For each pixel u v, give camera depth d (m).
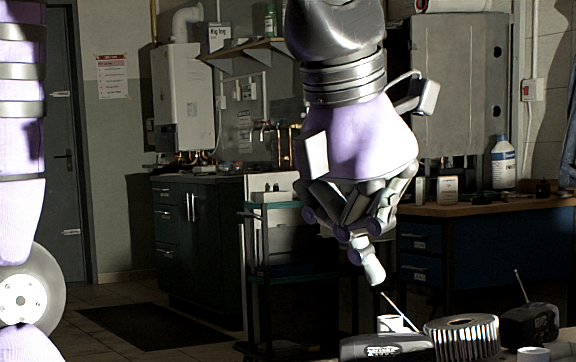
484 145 3.895
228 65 6.327
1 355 0.894
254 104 6.101
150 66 7.662
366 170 0.695
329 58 0.674
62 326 6.078
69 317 6.389
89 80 7.534
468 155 4.205
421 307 4.690
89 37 7.473
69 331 5.897
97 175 7.693
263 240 4.170
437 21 3.728
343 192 0.780
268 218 4.453
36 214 0.893
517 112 3.847
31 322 0.900
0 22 0.831
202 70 6.626
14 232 0.883
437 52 3.753
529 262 3.571
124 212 7.818
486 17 3.790
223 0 6.346
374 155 0.692
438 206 3.533
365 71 0.680
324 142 0.704
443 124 3.819
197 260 5.768
